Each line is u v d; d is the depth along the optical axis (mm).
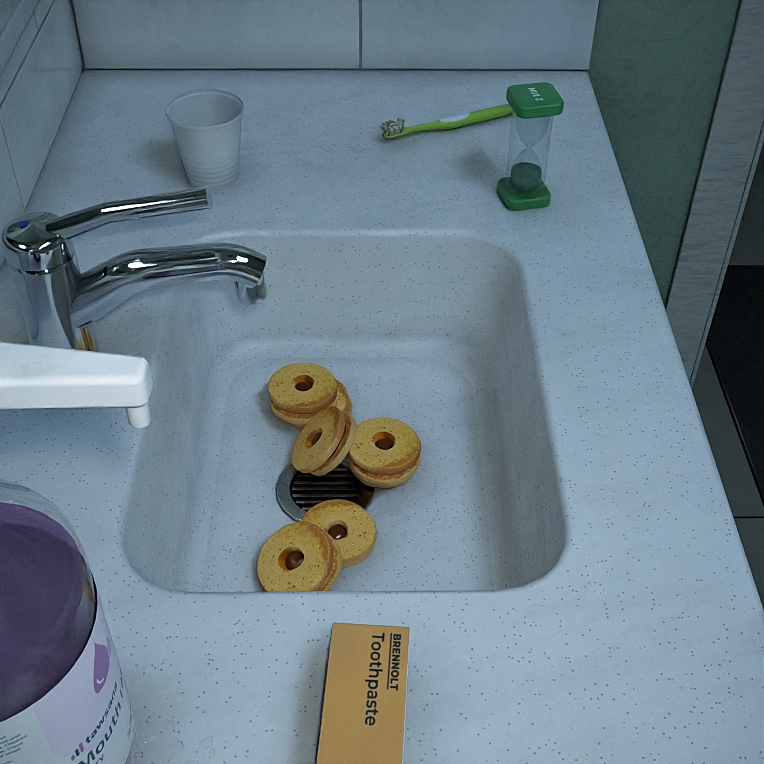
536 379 808
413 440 867
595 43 1144
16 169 926
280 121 1073
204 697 601
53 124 1036
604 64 1160
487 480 878
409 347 995
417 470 890
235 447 903
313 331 989
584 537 687
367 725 547
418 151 1033
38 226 694
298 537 796
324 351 992
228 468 886
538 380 803
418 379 967
